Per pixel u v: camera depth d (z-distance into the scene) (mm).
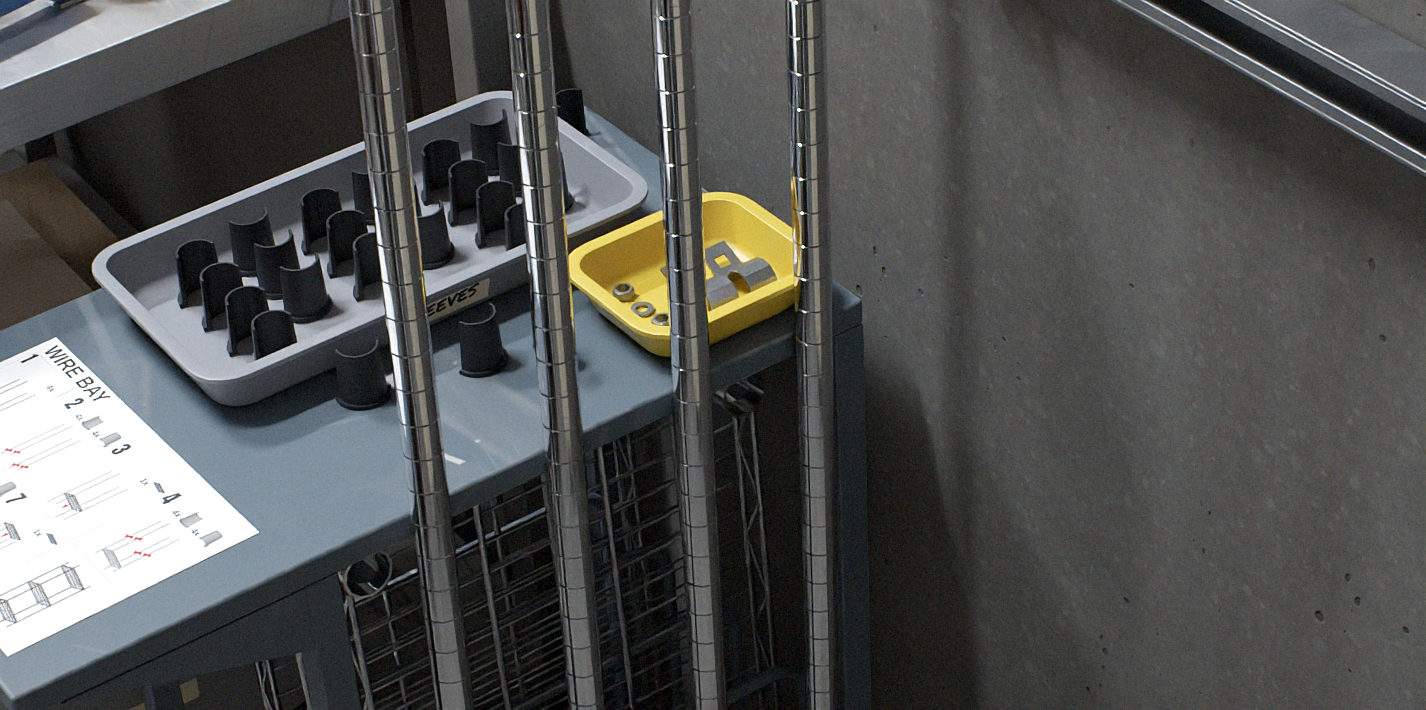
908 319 1974
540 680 2608
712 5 2029
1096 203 1739
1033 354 1861
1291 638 1741
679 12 1705
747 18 1996
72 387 1920
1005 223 1830
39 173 3276
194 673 1746
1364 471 1620
